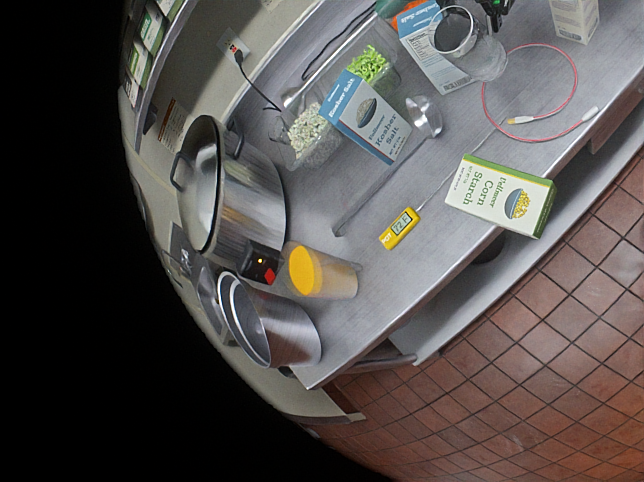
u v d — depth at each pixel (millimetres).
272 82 826
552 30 816
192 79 570
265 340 382
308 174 704
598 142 822
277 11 770
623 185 1511
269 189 599
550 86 745
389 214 641
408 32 602
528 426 932
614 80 733
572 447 835
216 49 628
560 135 682
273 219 571
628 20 803
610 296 1268
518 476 684
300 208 658
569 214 1238
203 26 560
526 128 705
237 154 518
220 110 699
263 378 453
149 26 293
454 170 666
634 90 816
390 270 578
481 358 1157
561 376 1089
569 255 1384
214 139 472
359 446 634
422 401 1005
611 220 1440
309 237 619
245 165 544
